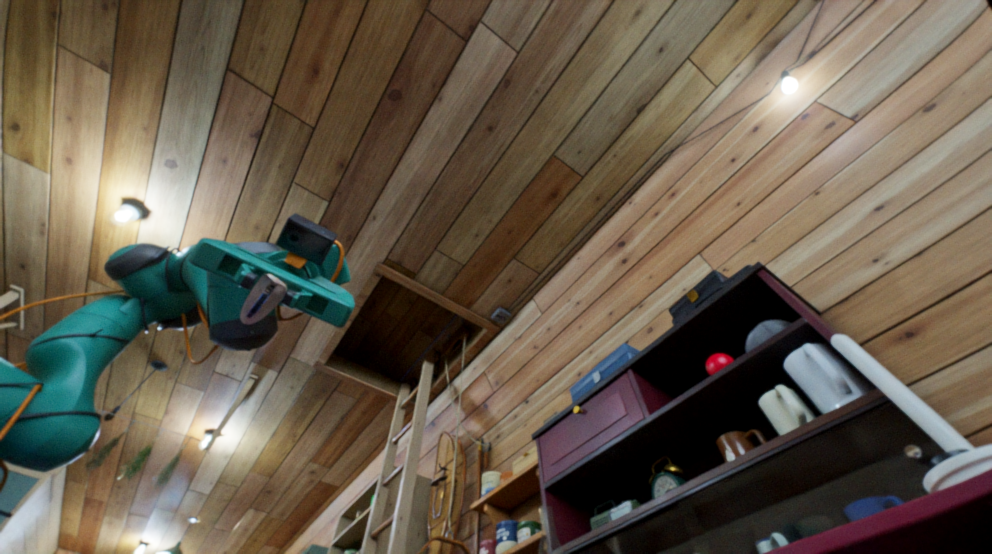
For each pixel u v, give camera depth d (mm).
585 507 1402
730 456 1001
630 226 1933
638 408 1178
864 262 1128
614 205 1985
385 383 2880
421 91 1675
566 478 1304
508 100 1696
